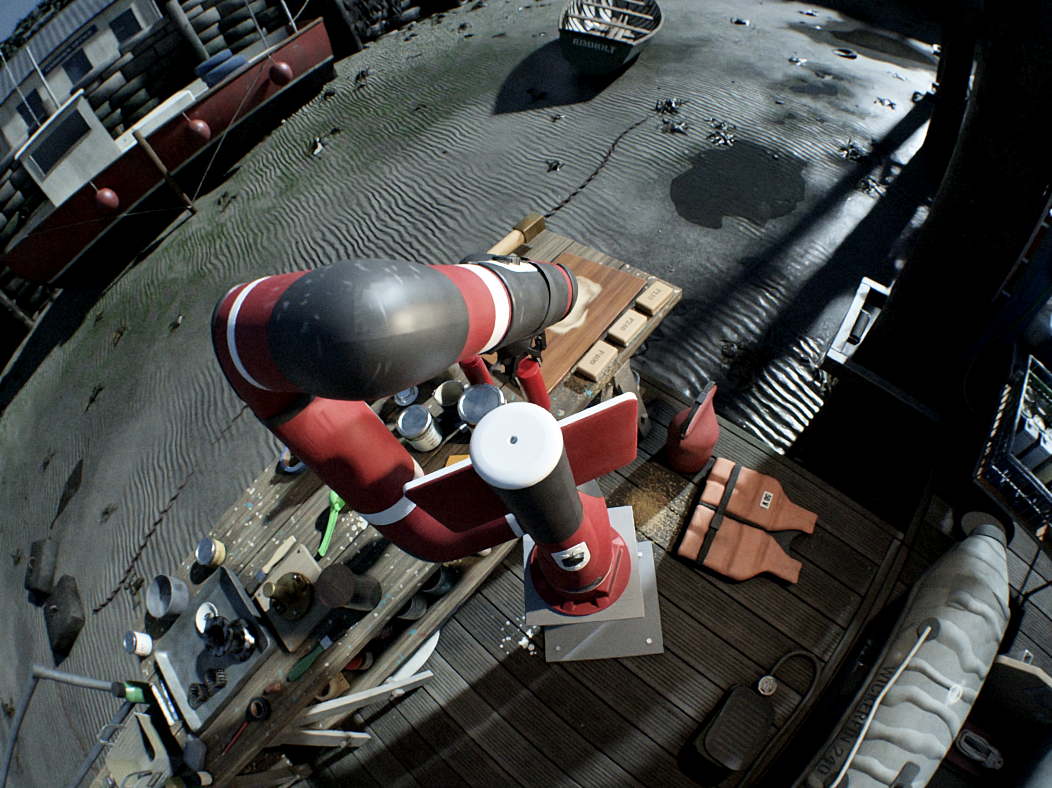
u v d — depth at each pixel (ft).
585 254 4.565
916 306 4.954
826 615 4.461
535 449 1.224
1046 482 3.102
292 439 1.394
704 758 3.921
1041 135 1.925
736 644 4.583
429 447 3.652
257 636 3.126
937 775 2.337
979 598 2.464
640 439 6.211
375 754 4.637
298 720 3.095
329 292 0.877
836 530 4.937
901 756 2.065
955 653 2.331
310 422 1.396
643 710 4.433
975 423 5.001
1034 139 2.042
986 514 3.759
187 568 3.605
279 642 3.086
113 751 2.934
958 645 2.355
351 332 0.865
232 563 3.542
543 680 4.846
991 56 1.904
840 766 2.376
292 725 3.061
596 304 4.114
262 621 3.151
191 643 3.173
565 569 2.159
